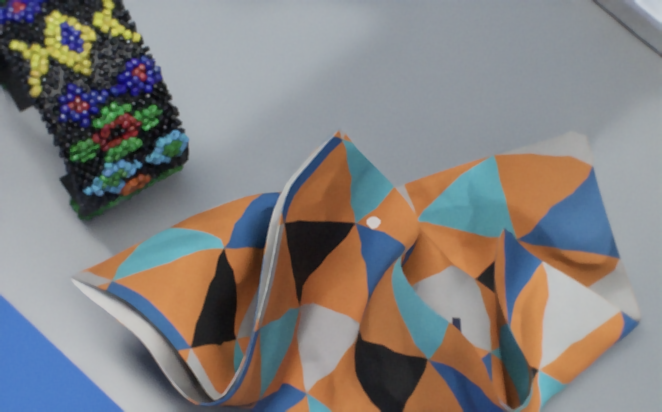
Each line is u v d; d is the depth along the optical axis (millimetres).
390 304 413
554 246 451
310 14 485
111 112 418
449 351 407
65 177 464
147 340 397
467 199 456
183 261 405
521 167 451
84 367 447
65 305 453
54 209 462
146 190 465
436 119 476
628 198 471
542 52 484
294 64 479
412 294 407
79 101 414
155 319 394
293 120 474
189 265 405
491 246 453
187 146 439
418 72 480
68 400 444
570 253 452
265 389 422
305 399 442
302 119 474
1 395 444
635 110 480
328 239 429
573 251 451
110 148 422
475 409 408
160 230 461
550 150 449
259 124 473
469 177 456
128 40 417
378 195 431
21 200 462
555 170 448
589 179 449
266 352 412
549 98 480
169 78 476
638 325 459
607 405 451
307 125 473
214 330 406
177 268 404
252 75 478
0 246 457
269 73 478
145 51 419
